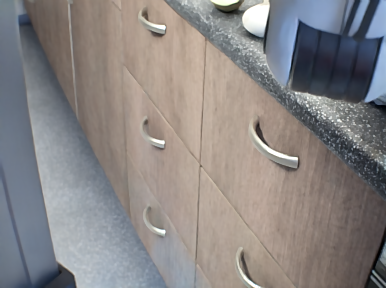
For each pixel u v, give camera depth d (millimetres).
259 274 892
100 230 1732
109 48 1434
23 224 373
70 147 2094
